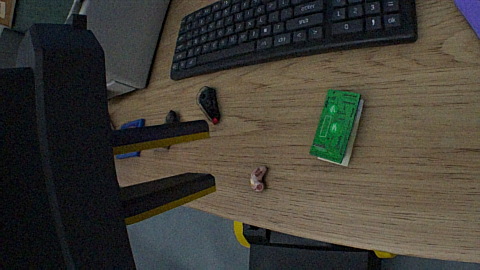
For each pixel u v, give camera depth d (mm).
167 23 672
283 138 361
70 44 82
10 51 1366
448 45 237
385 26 271
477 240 185
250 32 414
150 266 1806
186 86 539
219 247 1415
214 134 452
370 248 256
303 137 341
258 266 1022
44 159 74
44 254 71
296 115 355
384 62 287
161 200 120
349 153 295
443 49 240
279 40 373
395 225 244
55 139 76
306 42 349
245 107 418
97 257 83
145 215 112
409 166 248
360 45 302
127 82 622
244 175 391
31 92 72
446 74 236
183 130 133
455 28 232
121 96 766
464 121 217
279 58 385
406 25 260
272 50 387
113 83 635
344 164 296
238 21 441
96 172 86
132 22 618
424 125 245
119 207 91
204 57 483
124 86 648
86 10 538
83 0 802
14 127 68
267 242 996
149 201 114
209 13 502
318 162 320
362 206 273
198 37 508
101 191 87
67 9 1156
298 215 322
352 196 283
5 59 1346
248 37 420
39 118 73
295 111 357
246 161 395
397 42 273
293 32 366
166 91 588
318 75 344
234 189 398
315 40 339
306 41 347
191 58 511
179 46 550
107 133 90
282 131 364
